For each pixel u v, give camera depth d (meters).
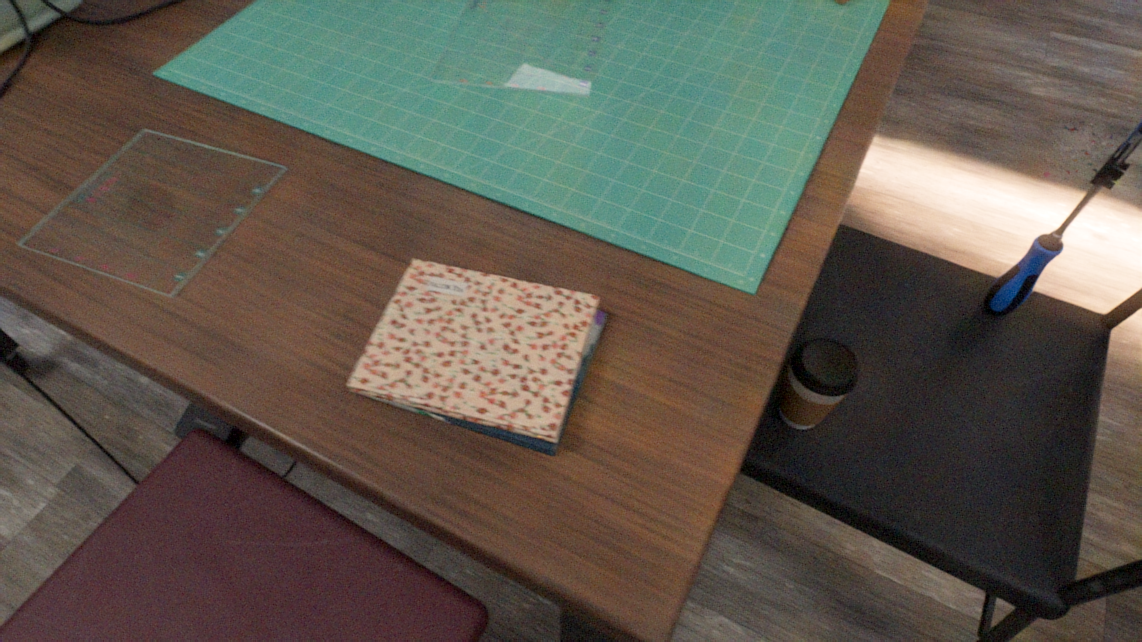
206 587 0.682
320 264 0.530
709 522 0.402
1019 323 0.834
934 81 1.871
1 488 1.261
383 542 0.710
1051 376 0.790
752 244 0.523
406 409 0.451
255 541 0.708
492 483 0.421
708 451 0.428
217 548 0.705
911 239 1.540
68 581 0.691
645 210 0.548
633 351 0.474
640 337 0.480
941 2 2.096
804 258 0.518
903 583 1.110
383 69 0.673
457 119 0.624
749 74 0.648
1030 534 0.686
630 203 0.554
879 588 1.107
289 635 0.654
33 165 0.611
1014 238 1.532
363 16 0.730
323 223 0.556
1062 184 1.625
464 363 0.447
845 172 0.571
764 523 1.175
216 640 0.653
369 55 0.688
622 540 0.398
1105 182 0.673
